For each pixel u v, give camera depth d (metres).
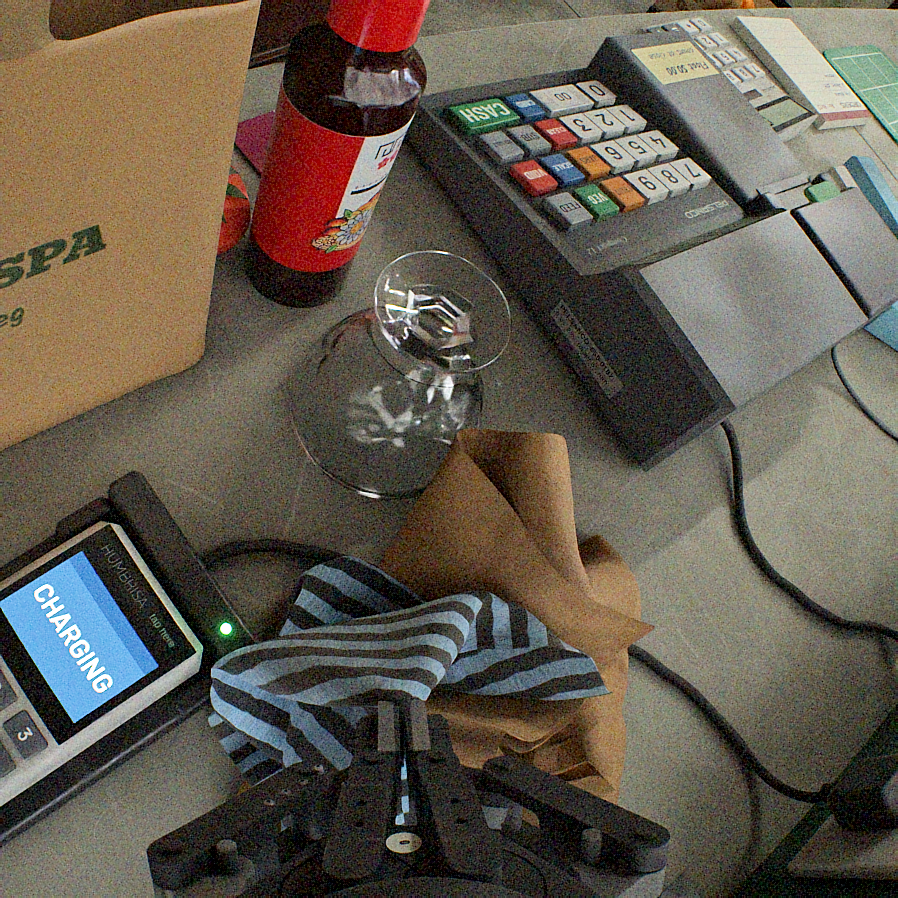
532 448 0.329
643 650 0.403
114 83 0.199
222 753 0.325
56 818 0.291
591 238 0.429
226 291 0.414
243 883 0.166
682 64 0.527
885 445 0.539
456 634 0.301
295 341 0.415
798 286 0.429
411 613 0.317
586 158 0.462
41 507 0.340
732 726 0.403
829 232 0.461
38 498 0.341
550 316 0.451
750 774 0.400
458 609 0.313
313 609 0.345
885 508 0.514
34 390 0.316
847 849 0.320
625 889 0.163
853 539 0.491
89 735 0.278
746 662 0.427
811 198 0.473
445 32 1.932
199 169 0.256
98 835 0.294
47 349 0.296
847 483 0.509
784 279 0.427
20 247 0.235
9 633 0.279
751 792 0.395
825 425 0.524
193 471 0.371
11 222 0.222
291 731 0.301
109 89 0.200
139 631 0.296
